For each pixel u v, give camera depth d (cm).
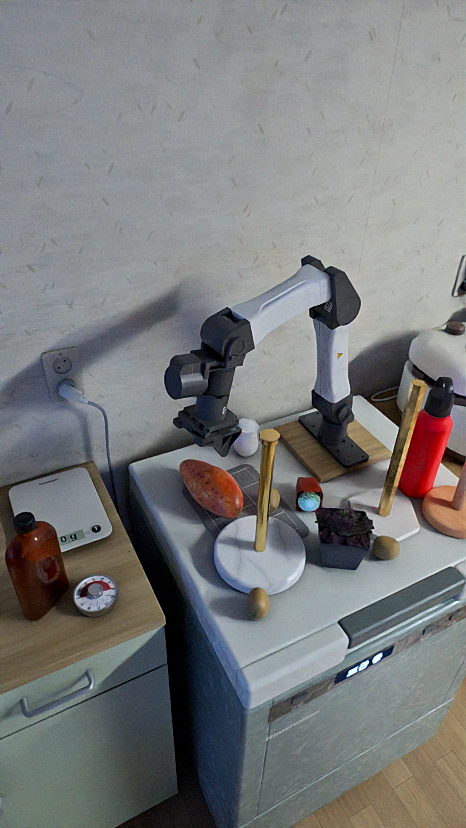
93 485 121.0
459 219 143.7
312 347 144.6
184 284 117.0
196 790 151.9
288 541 105.4
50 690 94.8
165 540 110.3
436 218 139.8
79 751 110.5
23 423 117.5
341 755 128.7
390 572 103.9
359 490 121.1
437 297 156.5
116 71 89.8
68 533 110.1
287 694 94.4
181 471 118.2
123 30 87.2
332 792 143.3
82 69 87.5
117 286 110.3
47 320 107.5
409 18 107.7
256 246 120.0
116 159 97.2
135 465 125.5
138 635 97.2
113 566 106.3
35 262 100.5
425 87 117.7
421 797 152.1
